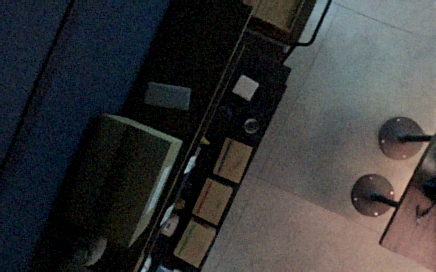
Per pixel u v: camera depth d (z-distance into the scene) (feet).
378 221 7.328
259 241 7.570
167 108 2.505
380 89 7.255
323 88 7.363
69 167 2.045
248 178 7.555
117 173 2.010
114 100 2.275
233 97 4.608
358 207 7.305
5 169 1.363
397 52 7.203
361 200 7.273
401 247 4.935
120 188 2.011
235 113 4.611
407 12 7.172
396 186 7.275
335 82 7.337
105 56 1.846
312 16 7.343
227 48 2.455
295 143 7.445
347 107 7.328
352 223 7.379
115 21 1.770
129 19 1.929
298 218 7.481
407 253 4.931
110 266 2.575
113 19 1.737
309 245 7.474
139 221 2.021
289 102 7.434
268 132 7.490
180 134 2.501
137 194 2.005
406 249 4.930
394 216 4.943
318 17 7.333
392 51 7.211
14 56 1.146
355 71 7.293
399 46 7.196
